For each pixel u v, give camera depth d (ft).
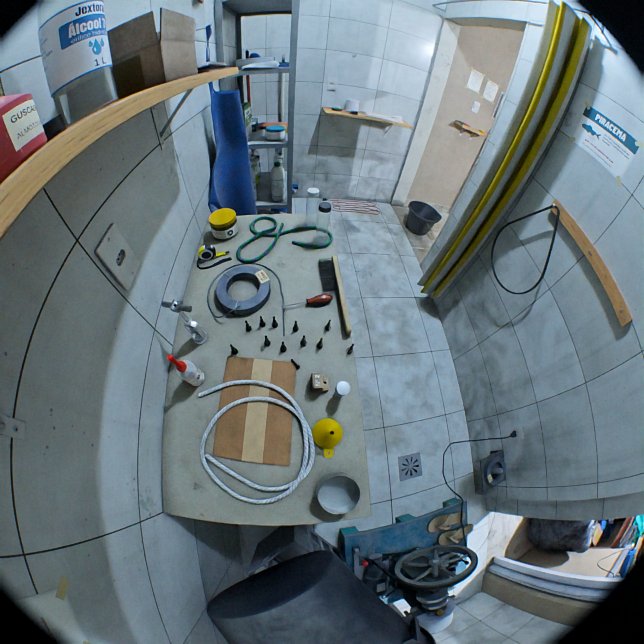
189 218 2.227
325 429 1.544
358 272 5.869
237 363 1.851
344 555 2.500
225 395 1.710
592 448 1.070
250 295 2.204
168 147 1.510
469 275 4.138
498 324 3.362
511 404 2.869
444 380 4.517
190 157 2.005
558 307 2.049
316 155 6.081
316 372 1.868
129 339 1.265
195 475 1.375
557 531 1.399
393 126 5.143
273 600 0.926
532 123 1.395
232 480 1.393
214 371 1.812
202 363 1.837
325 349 1.973
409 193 7.276
